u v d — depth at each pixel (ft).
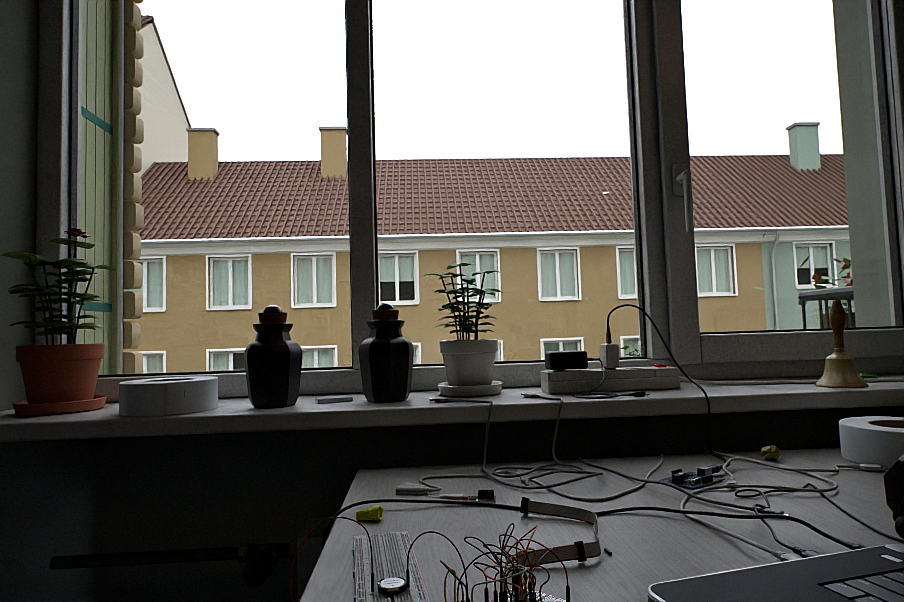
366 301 4.084
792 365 4.241
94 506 3.501
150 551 3.237
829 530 1.936
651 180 4.265
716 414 3.766
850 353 4.198
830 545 1.806
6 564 3.450
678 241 4.174
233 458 3.567
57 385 3.374
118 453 3.528
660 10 4.276
